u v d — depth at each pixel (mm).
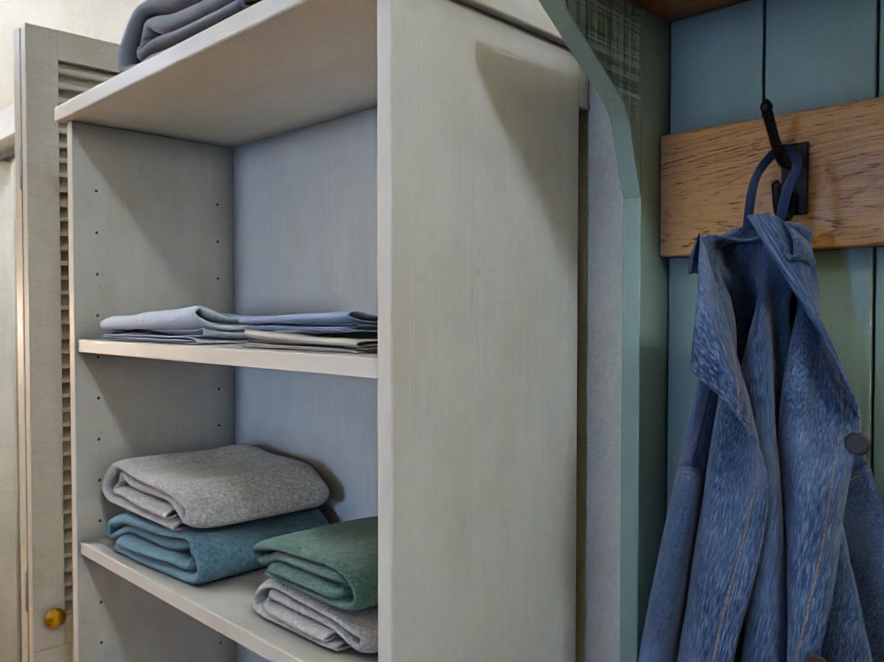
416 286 680
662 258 763
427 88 685
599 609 873
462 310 724
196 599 937
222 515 1002
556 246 829
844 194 638
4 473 2522
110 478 1160
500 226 761
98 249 1186
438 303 701
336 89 995
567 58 836
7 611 2536
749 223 625
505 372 771
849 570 580
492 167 751
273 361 796
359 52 854
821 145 650
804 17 674
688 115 751
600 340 865
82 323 1171
